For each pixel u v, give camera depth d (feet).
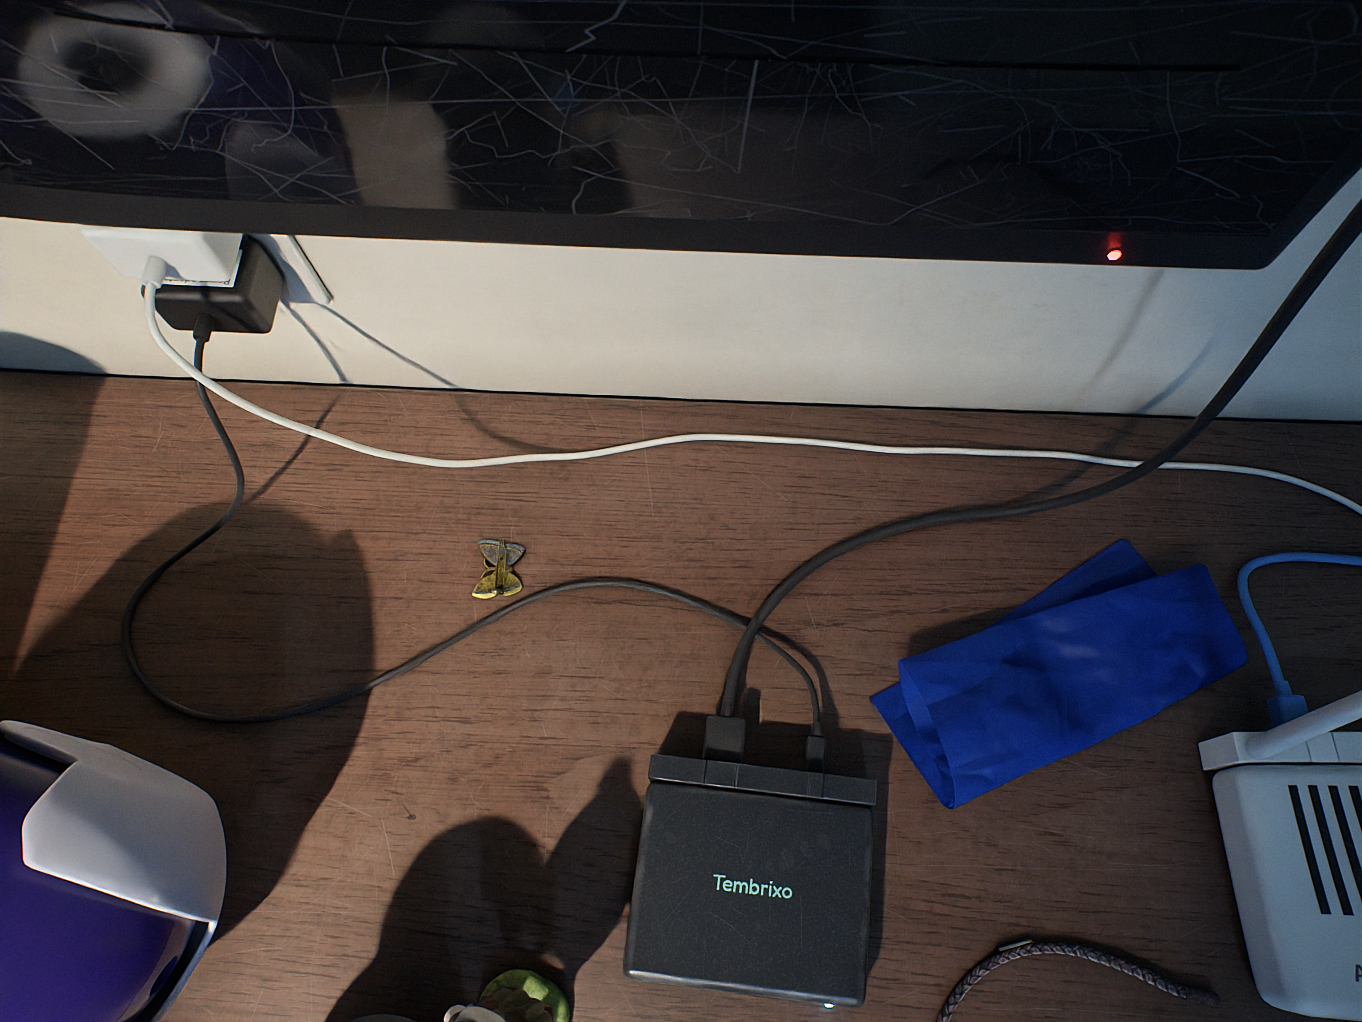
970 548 1.689
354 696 1.590
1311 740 1.449
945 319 1.539
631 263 1.437
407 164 0.746
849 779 1.455
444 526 1.702
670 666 1.609
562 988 1.429
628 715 1.579
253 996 1.426
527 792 1.533
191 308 1.370
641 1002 1.423
